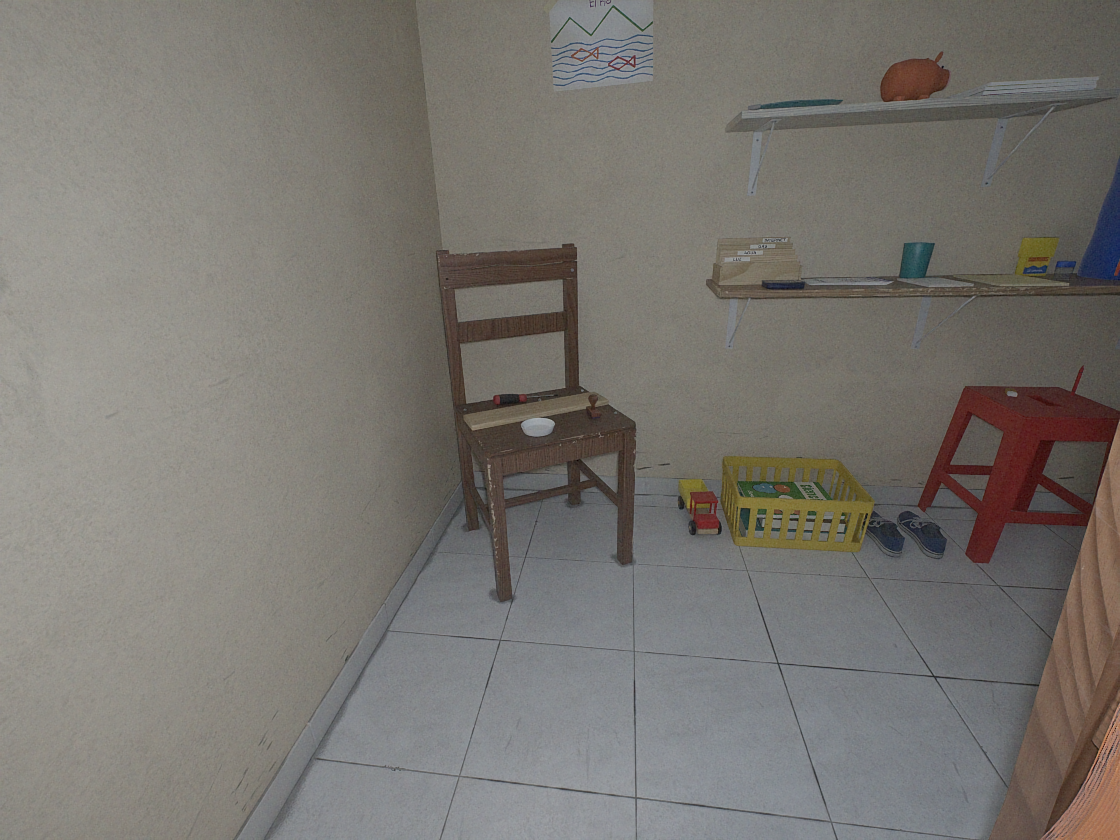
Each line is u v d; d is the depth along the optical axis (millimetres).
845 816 863
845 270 1511
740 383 1682
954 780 912
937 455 1659
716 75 1373
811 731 1006
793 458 1721
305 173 942
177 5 670
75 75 549
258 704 849
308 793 926
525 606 1355
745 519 1610
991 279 1317
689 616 1303
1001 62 1282
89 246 567
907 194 1417
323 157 997
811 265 1518
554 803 897
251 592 828
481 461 1297
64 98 539
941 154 1371
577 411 1436
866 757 955
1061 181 1358
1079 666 306
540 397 1559
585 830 856
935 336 1545
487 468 1220
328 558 1043
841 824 852
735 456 1749
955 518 1671
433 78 1468
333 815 890
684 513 1750
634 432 1349
